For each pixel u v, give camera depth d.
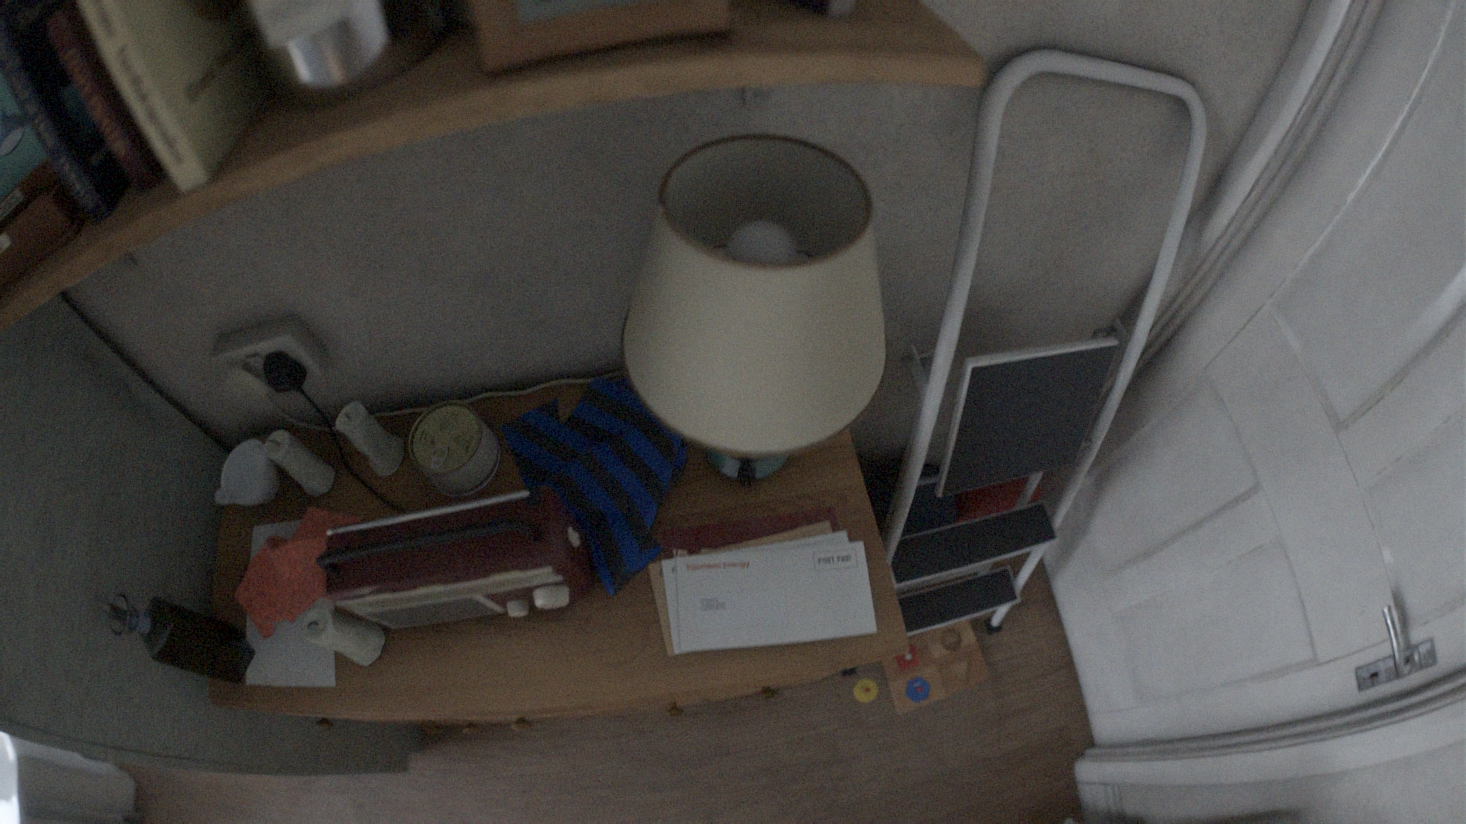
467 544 0.510
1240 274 0.685
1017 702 1.239
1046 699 1.235
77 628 0.345
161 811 0.900
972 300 0.814
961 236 0.577
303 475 0.649
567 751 1.203
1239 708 0.684
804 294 0.380
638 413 0.733
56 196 0.200
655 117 0.485
